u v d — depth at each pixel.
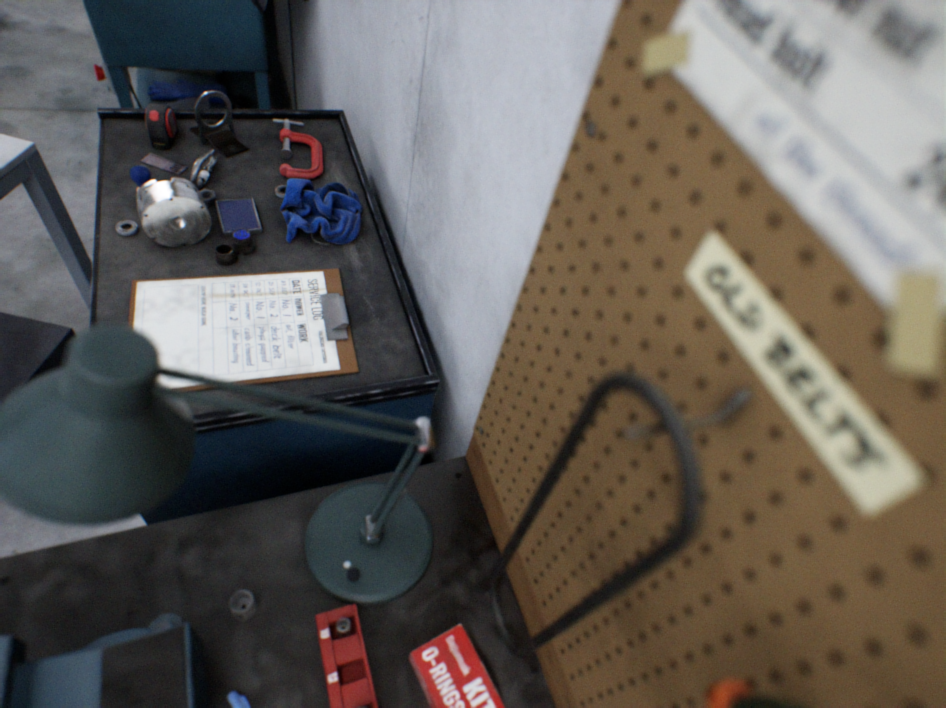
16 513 1.529
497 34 0.634
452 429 1.044
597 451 0.467
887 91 0.218
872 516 0.251
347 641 0.680
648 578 0.425
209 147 1.122
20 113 2.495
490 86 0.672
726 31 0.282
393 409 0.902
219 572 0.716
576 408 0.488
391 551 0.755
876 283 0.233
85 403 0.373
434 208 0.942
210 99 2.290
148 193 0.882
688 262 0.335
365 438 0.945
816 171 0.249
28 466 0.385
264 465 0.905
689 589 0.381
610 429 0.443
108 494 0.405
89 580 0.681
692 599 0.380
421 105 0.923
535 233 0.625
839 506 0.266
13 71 2.659
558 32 0.520
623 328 0.406
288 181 1.011
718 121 0.297
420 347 0.908
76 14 3.061
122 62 1.774
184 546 0.725
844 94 0.233
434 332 1.055
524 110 0.604
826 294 0.255
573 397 0.490
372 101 1.231
